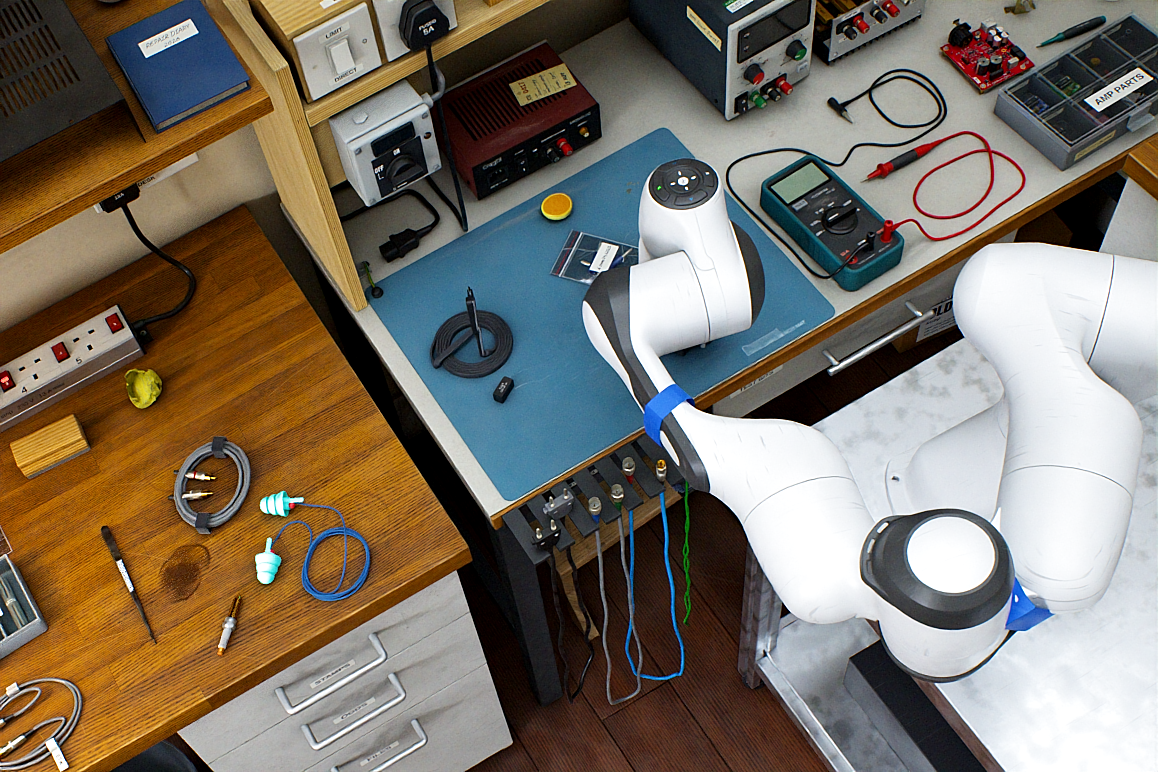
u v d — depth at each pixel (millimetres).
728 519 2438
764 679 2170
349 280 1795
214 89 1422
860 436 1691
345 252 1751
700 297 1411
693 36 1862
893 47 1928
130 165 1407
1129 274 1296
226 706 1669
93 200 1412
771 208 1803
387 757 2032
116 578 1713
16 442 1794
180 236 1967
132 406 1834
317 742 1798
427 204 1913
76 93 1377
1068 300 1297
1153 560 1561
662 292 1413
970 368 1713
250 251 1930
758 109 1912
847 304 1740
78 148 1430
